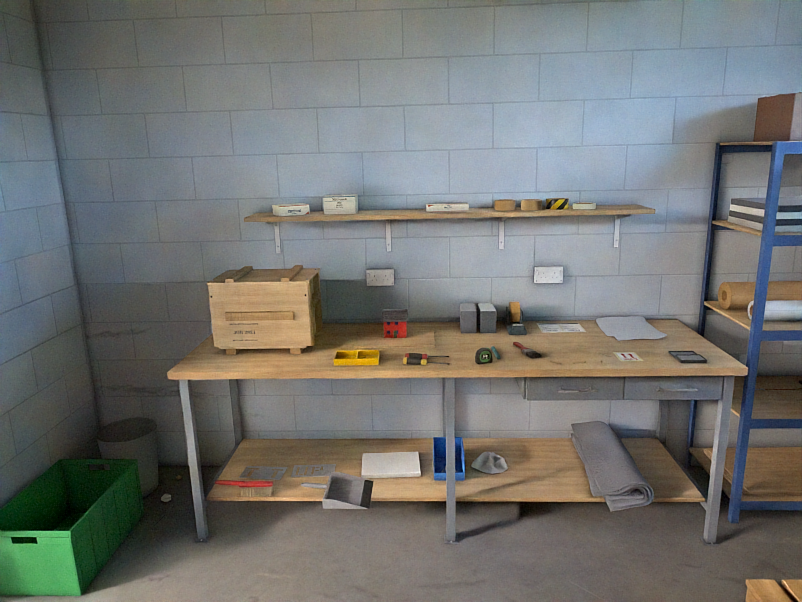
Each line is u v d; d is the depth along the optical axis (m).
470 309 3.122
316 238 3.266
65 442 3.260
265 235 3.275
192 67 3.082
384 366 2.683
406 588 2.577
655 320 3.264
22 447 2.916
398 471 3.079
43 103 3.113
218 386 3.503
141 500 3.121
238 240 3.289
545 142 3.092
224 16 3.016
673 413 3.416
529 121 3.071
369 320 3.365
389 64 3.035
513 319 3.158
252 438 3.574
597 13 2.935
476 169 3.140
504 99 3.051
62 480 3.103
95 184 3.250
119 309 3.416
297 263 3.305
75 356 3.363
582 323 3.245
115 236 3.315
